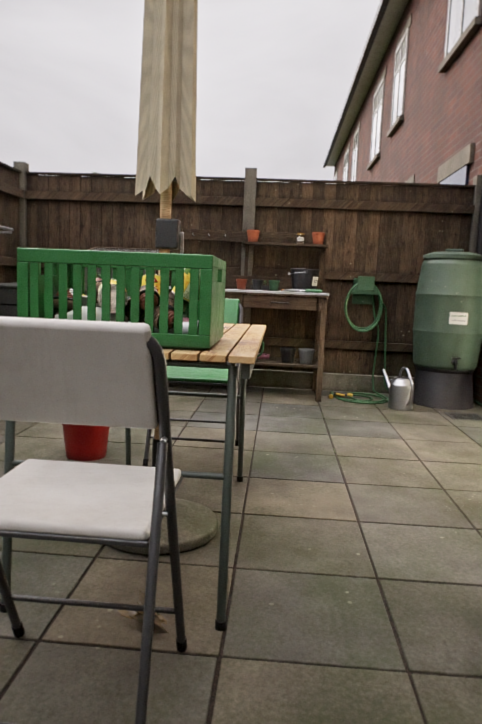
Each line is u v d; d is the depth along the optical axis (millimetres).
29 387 1006
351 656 1417
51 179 5147
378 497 2531
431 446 3418
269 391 5011
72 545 1948
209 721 1191
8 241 4982
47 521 1040
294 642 1464
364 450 3273
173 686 1283
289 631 1511
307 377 5185
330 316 5129
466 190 4908
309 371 5205
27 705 1204
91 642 1427
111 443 3196
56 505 1114
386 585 1770
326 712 1223
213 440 2819
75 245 5207
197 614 1571
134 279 1456
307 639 1479
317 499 2477
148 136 1879
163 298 1457
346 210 5002
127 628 1493
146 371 968
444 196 4927
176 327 1464
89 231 5180
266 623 1543
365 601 1673
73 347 954
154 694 1255
